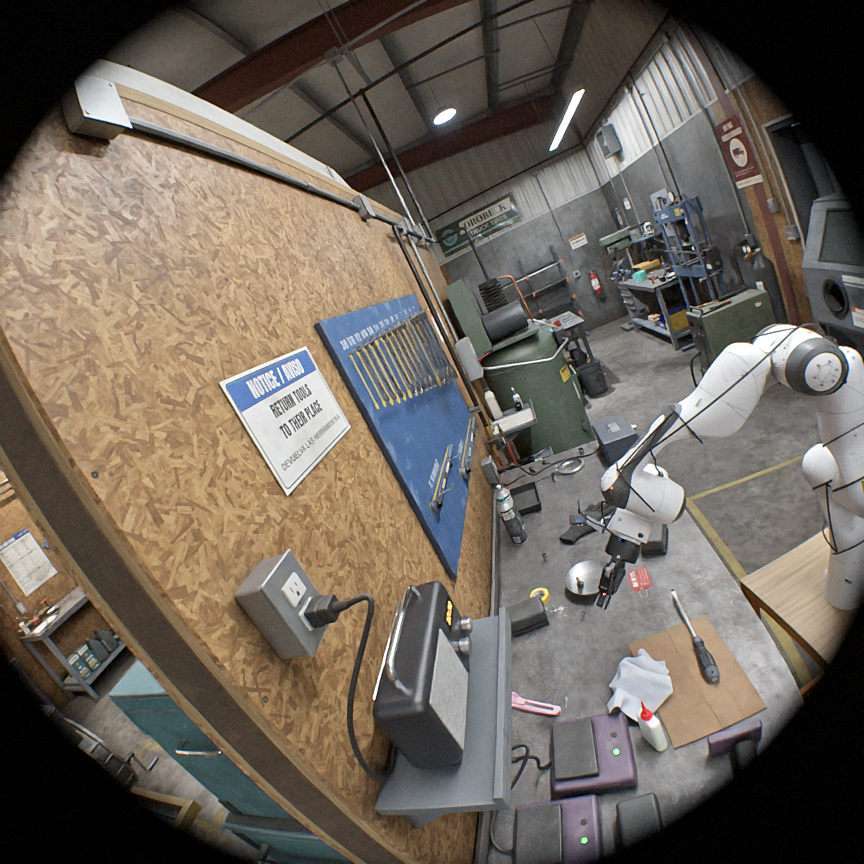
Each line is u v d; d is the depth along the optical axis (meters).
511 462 2.980
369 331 1.228
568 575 1.304
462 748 0.536
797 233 2.835
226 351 0.643
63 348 0.396
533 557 1.512
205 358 0.595
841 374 0.605
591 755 0.751
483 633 0.764
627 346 6.198
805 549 1.007
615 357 5.995
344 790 0.500
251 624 0.491
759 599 0.971
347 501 0.802
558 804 0.690
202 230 0.693
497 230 7.878
